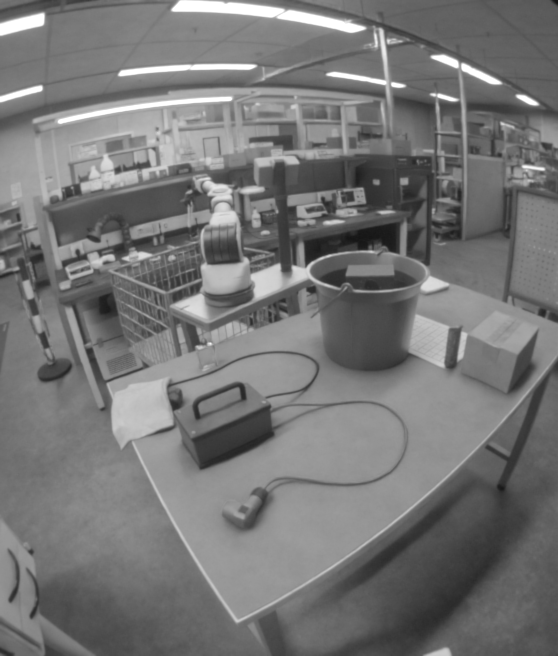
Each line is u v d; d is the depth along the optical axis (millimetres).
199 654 878
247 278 1168
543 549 1014
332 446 716
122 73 4490
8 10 1259
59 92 4593
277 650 657
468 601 931
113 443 1870
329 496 606
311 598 1071
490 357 794
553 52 2800
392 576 1104
